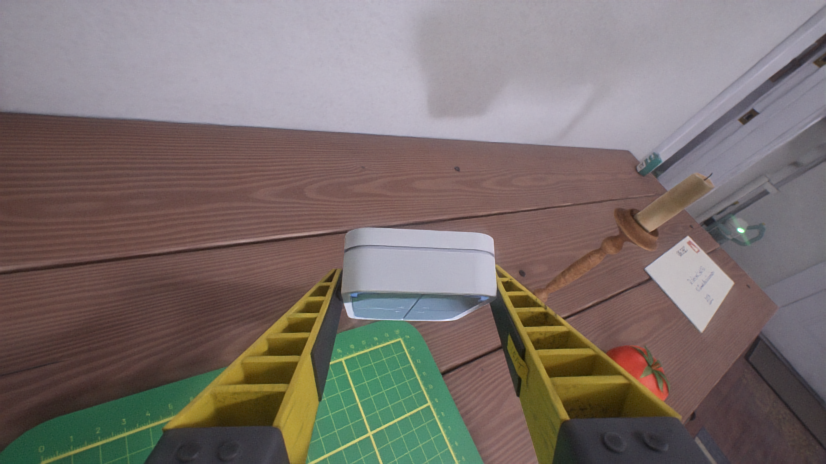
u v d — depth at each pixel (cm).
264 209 31.0
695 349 47.6
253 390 9.6
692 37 58.8
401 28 34.8
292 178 34.4
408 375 27.4
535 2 39.2
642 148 90.7
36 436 17.2
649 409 9.0
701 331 50.5
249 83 32.6
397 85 40.2
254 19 28.6
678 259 61.4
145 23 25.7
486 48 41.5
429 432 25.5
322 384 12.0
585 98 59.7
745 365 216.7
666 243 63.9
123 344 21.1
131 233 25.0
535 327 11.8
